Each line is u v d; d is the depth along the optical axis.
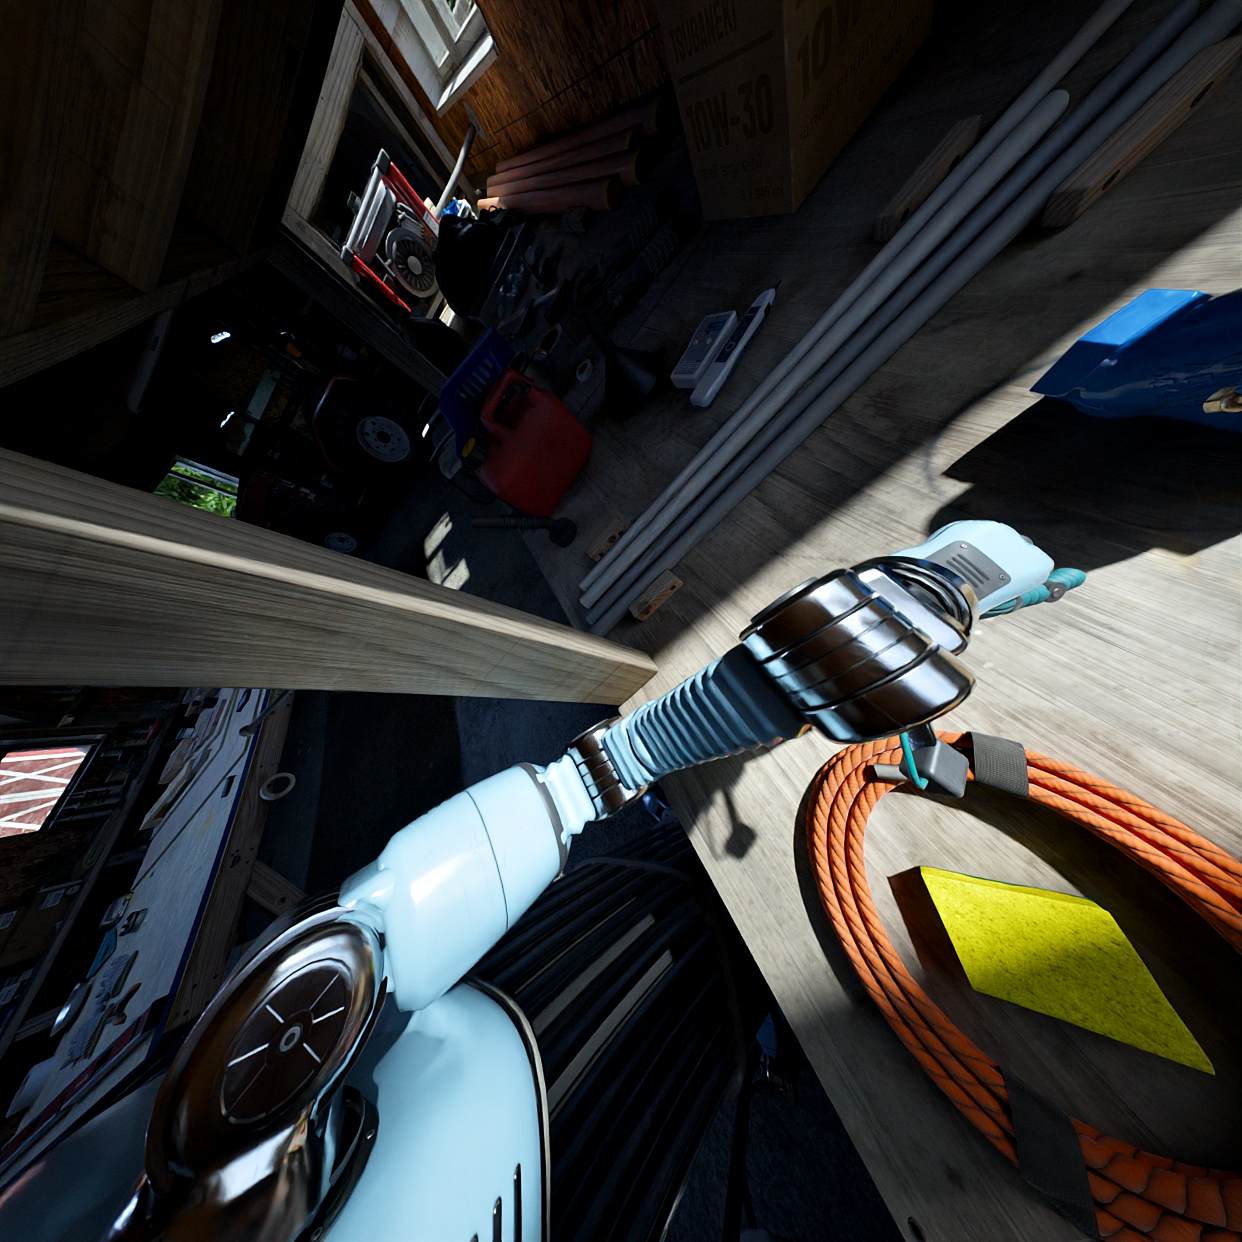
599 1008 0.413
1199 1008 0.234
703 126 0.607
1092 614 0.287
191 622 0.166
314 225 2.390
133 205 0.339
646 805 1.174
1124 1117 0.239
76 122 0.314
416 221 1.864
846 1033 0.300
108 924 2.016
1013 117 0.422
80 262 0.338
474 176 2.353
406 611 0.213
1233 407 0.233
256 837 1.623
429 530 3.859
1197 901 0.224
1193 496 0.282
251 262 0.831
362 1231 0.218
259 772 1.758
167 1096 0.208
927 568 0.188
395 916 0.260
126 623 0.157
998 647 0.306
